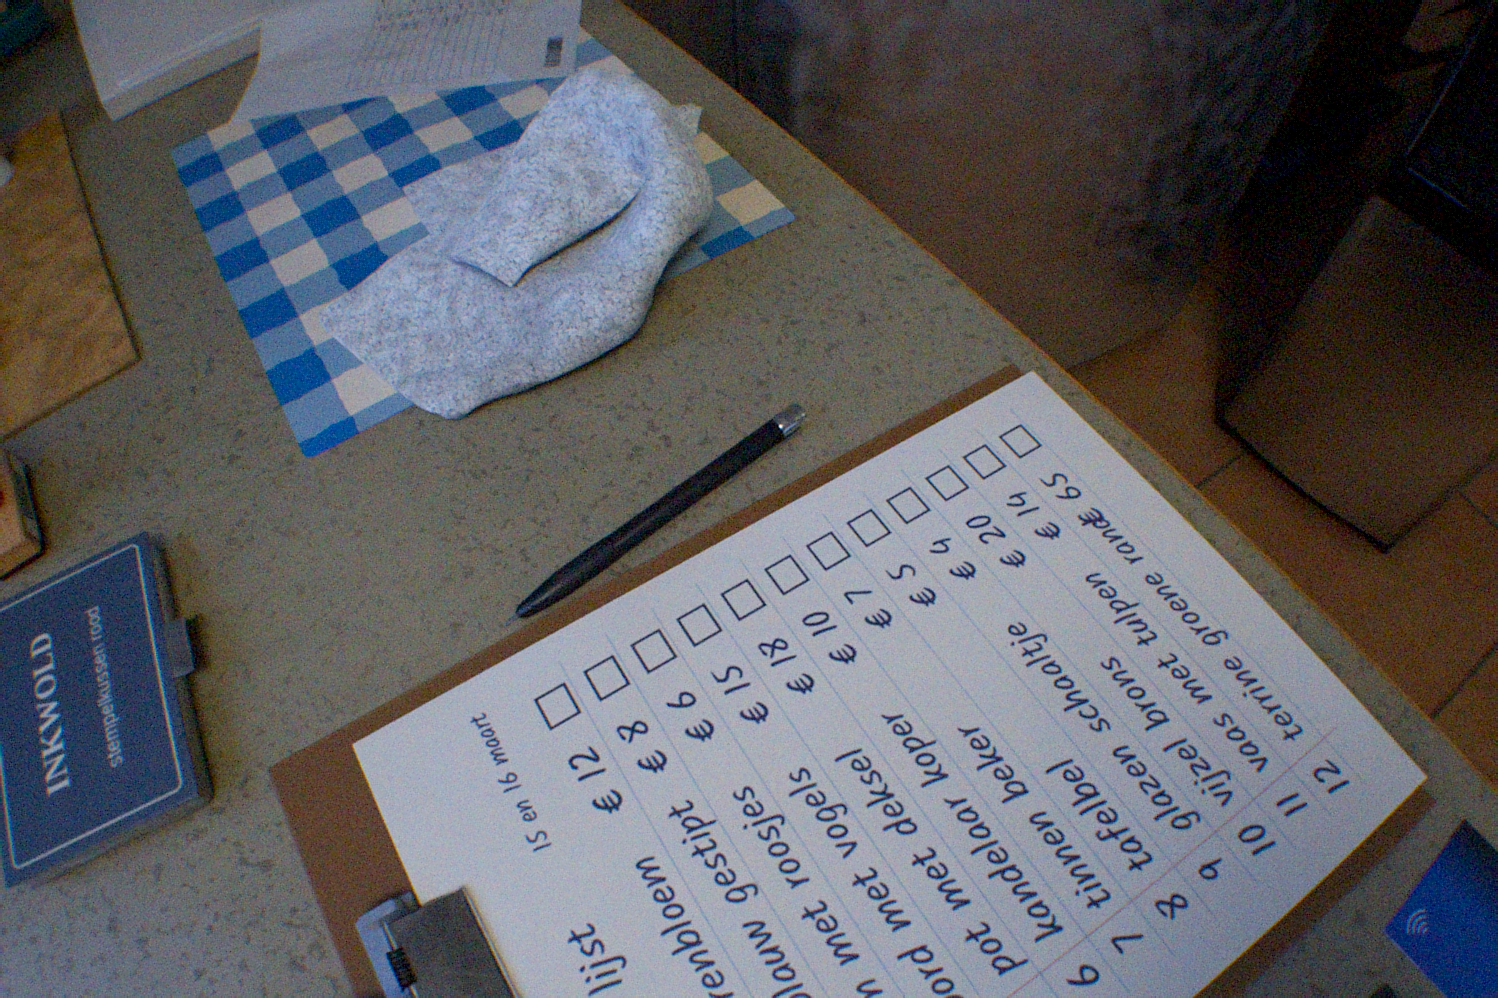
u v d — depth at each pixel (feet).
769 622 0.954
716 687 0.917
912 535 1.006
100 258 1.293
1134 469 1.047
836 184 1.336
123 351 1.184
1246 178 3.489
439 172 1.341
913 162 2.696
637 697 0.913
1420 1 4.591
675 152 1.102
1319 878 0.806
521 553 1.018
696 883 0.821
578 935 0.798
